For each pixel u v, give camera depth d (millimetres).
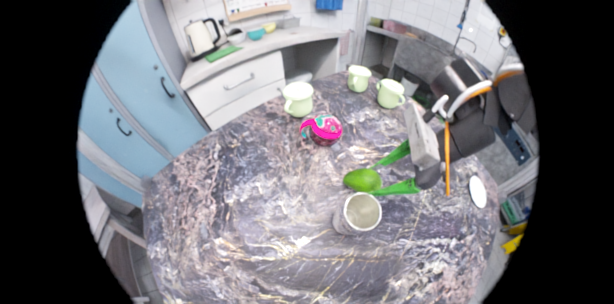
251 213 285
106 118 170
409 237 230
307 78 912
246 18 634
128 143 312
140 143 369
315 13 849
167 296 116
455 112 108
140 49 176
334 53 759
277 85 666
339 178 327
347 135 400
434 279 153
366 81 479
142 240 407
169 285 142
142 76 244
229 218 276
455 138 109
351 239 247
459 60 78
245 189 318
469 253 153
